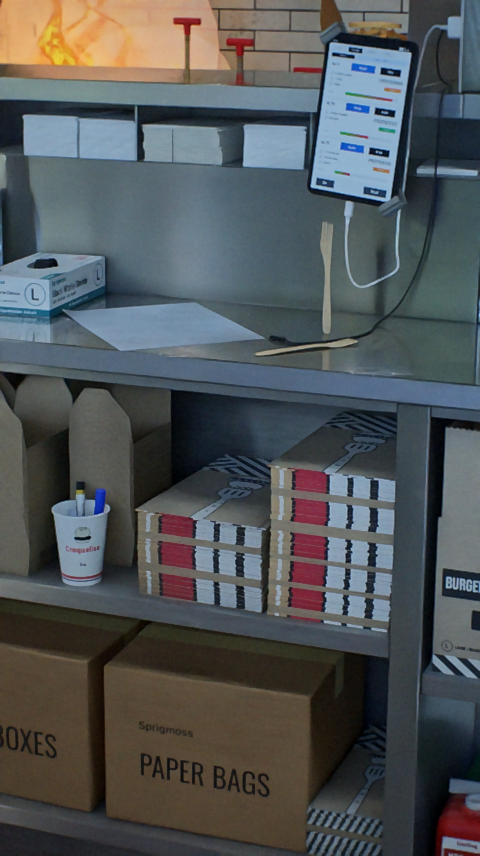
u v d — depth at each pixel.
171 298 2.687
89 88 2.659
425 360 2.288
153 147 2.653
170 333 2.436
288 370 2.250
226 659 2.541
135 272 2.709
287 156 2.575
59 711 2.567
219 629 2.395
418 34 2.522
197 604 2.416
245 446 2.709
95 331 2.445
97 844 2.618
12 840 2.677
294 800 2.462
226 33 5.508
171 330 2.455
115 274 2.723
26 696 2.584
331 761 2.562
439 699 2.435
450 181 2.485
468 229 2.493
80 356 2.359
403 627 2.285
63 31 5.717
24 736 2.604
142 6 5.594
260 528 2.354
